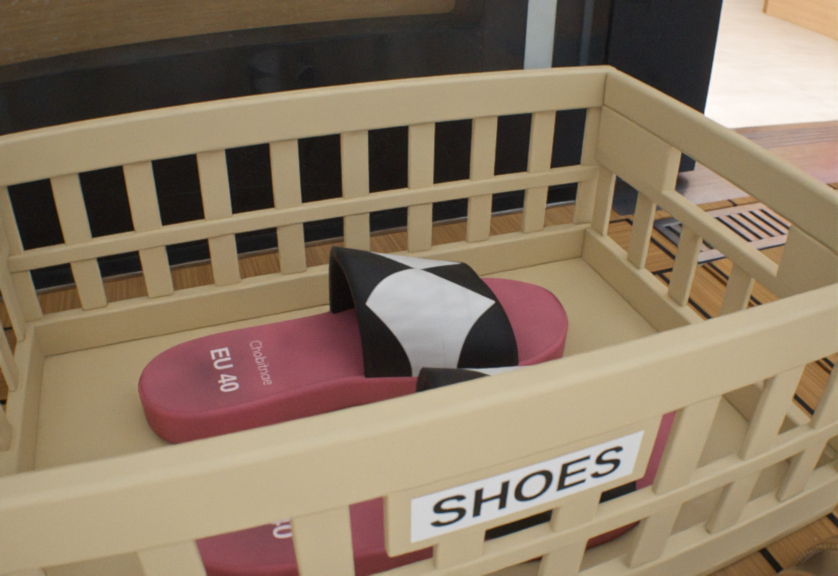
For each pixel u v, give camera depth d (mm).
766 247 632
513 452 216
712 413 252
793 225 358
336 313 465
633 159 487
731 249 408
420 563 243
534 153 519
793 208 354
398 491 207
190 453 179
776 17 1713
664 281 576
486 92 474
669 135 444
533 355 432
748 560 341
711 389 240
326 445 187
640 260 510
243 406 384
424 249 528
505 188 523
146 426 405
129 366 451
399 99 454
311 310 511
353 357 429
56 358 454
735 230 660
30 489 164
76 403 417
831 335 256
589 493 247
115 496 170
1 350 367
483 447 210
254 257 595
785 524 339
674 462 260
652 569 301
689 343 224
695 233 439
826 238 335
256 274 573
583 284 547
